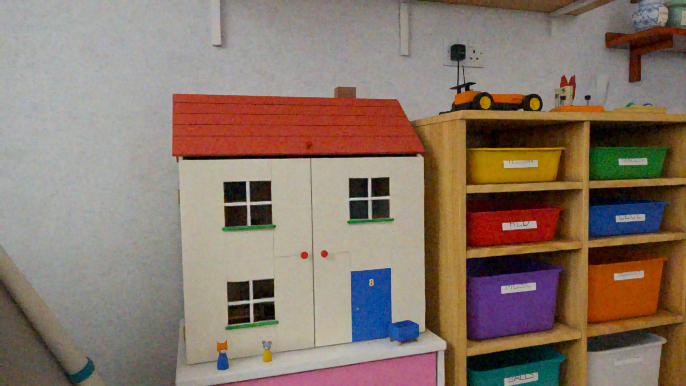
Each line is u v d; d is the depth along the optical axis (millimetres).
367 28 1406
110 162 1216
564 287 1251
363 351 1022
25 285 844
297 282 1027
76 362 930
